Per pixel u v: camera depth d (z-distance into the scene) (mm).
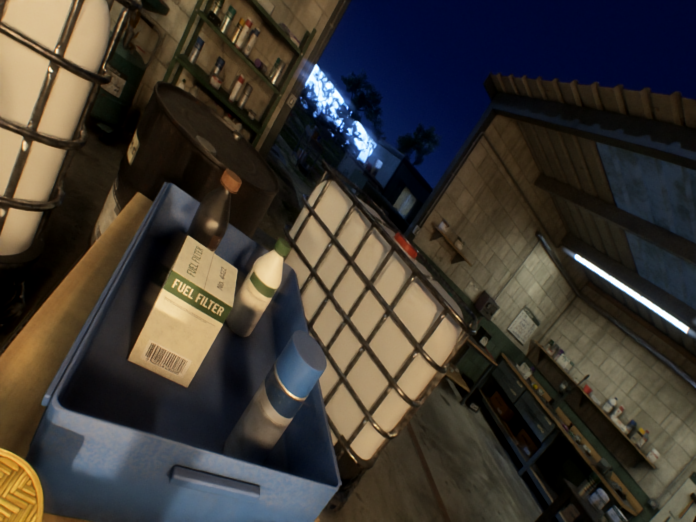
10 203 973
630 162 2822
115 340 479
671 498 3792
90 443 288
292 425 585
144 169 1066
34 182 1023
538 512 4198
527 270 5017
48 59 864
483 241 4549
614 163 3011
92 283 523
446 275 4605
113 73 2489
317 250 1914
